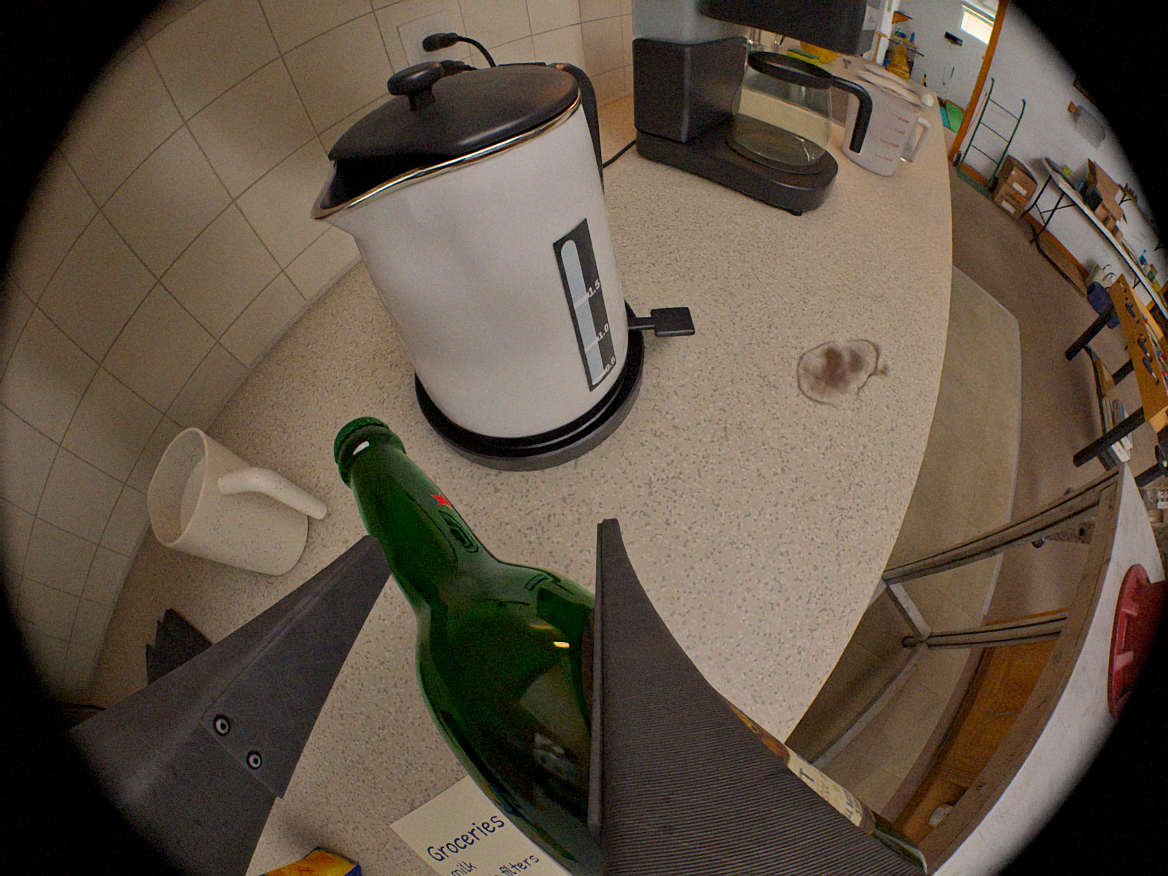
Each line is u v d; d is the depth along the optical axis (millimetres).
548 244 163
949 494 1090
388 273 156
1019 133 1388
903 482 263
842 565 244
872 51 2368
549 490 287
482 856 169
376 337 364
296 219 325
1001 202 1900
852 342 321
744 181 400
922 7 2201
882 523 252
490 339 192
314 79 232
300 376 355
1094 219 974
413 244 142
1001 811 91
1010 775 113
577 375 239
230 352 337
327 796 185
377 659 240
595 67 498
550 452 274
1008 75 1037
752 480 278
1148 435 887
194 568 272
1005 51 864
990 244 1696
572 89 129
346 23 207
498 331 189
